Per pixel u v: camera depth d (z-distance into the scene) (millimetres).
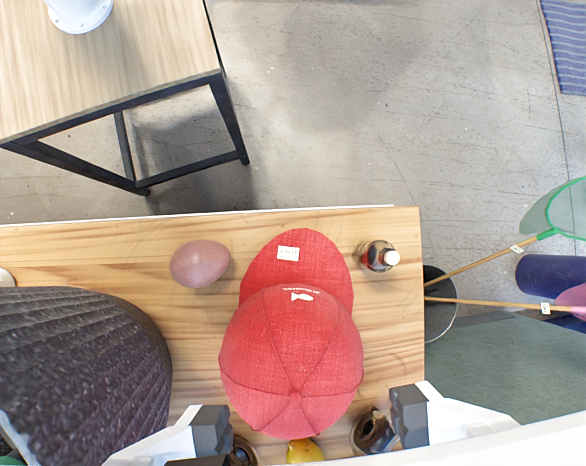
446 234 1213
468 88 1265
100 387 180
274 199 1155
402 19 1254
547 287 1059
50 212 1068
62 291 257
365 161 1196
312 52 1203
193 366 372
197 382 371
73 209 1079
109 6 456
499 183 1252
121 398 196
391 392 97
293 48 1197
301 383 278
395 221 407
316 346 287
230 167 1146
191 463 54
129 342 256
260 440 374
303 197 1165
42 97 445
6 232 356
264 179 1156
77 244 366
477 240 1226
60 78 450
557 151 1297
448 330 1062
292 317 298
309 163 1175
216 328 378
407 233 408
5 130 436
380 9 1247
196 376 371
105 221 372
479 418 68
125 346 245
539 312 1240
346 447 384
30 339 156
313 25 1211
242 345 293
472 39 1285
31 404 125
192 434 84
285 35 1197
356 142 1197
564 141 1305
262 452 373
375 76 1223
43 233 362
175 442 78
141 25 468
